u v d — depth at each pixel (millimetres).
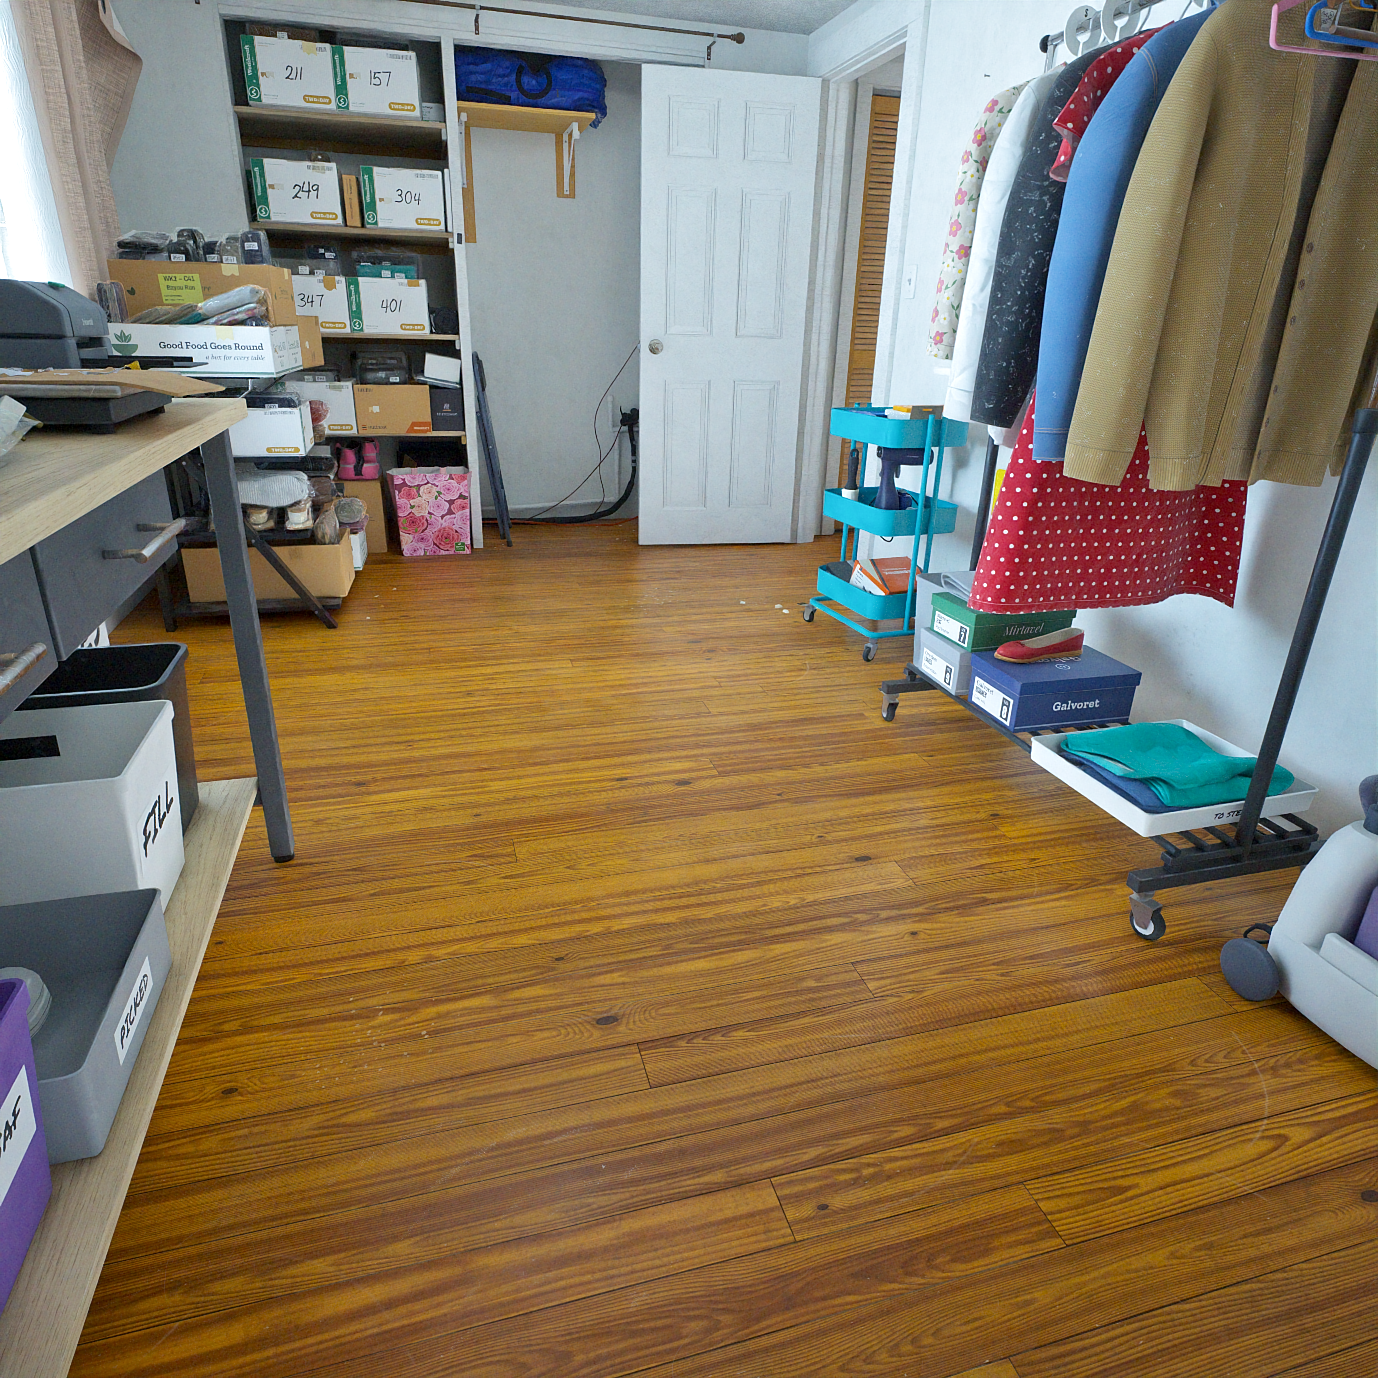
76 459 852
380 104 3483
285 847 1761
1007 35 2614
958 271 1884
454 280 4244
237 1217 1075
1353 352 1516
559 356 4589
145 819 1232
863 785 2134
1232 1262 1054
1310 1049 1375
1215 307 1409
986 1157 1180
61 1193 903
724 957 1540
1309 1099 1284
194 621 3139
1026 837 1933
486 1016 1395
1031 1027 1403
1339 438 1672
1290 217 1409
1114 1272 1039
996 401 1746
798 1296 1004
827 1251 1054
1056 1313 994
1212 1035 1397
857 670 2854
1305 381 1565
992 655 2128
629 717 2468
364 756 2209
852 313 4324
